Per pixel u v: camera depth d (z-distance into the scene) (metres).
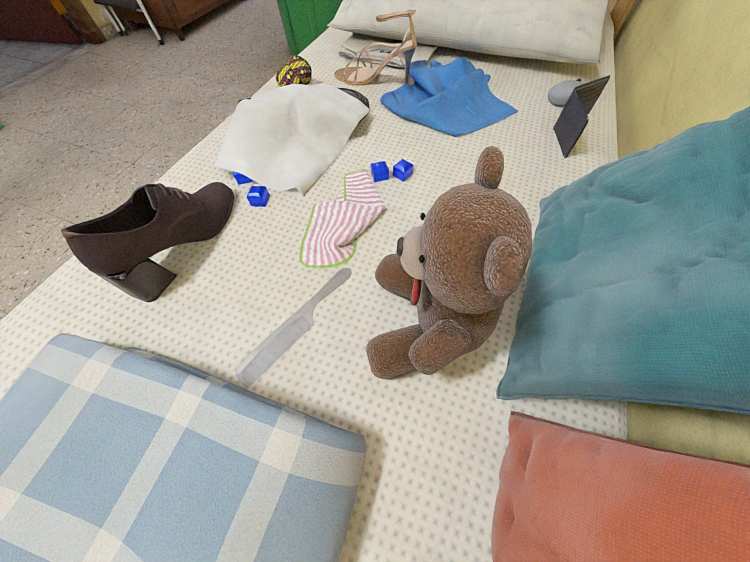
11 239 1.241
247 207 0.534
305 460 0.256
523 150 0.619
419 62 0.708
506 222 0.216
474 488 0.323
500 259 0.186
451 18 0.725
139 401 0.290
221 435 0.262
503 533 0.245
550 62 0.814
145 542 0.226
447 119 0.645
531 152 0.616
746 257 0.225
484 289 0.218
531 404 0.367
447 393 0.373
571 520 0.203
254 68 1.981
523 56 0.749
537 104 0.708
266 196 0.534
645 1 0.951
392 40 0.837
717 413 0.337
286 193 0.552
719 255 0.245
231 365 0.390
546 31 0.690
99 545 0.234
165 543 0.223
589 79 0.768
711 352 0.213
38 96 1.797
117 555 0.227
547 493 0.228
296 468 0.251
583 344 0.287
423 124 0.654
